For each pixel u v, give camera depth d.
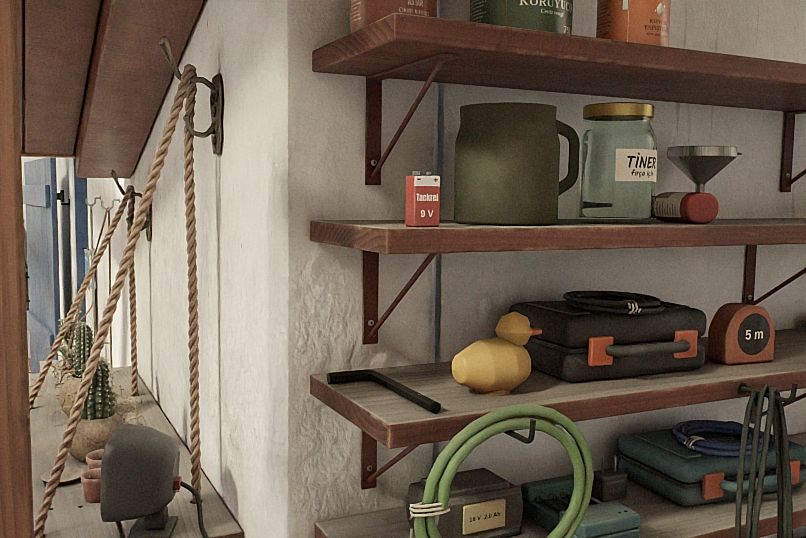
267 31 0.815
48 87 1.367
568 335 0.802
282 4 0.794
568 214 0.973
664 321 0.845
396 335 0.881
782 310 1.165
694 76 0.806
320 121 0.819
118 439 0.911
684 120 1.045
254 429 0.909
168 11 1.064
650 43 0.786
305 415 0.841
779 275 1.155
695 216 0.845
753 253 1.118
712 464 0.909
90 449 1.167
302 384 0.836
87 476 1.057
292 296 0.823
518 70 0.781
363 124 0.840
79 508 1.020
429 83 0.726
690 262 1.072
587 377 0.812
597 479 0.922
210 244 1.085
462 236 0.685
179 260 1.297
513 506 0.825
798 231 0.877
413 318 0.889
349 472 0.871
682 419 1.093
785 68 0.835
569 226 0.742
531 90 0.934
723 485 0.901
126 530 0.955
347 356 0.857
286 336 0.825
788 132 1.127
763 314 0.913
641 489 0.962
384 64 0.754
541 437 0.987
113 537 0.936
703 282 1.087
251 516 0.930
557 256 0.972
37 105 1.436
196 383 1.034
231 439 1.009
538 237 0.721
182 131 1.235
